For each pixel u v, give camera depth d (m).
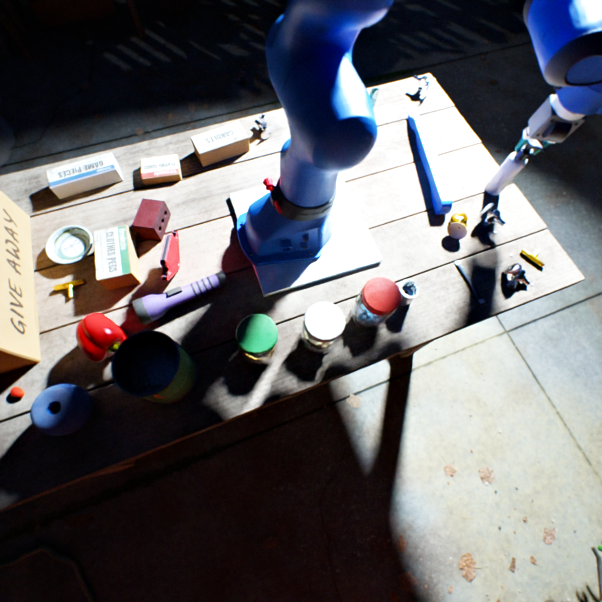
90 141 1.910
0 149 1.858
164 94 2.072
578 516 1.318
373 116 0.431
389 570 1.228
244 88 2.122
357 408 1.433
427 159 0.863
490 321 1.607
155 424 0.634
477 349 1.553
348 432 1.396
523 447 1.404
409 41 2.367
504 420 1.441
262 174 0.865
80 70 2.118
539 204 1.881
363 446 1.379
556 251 0.816
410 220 0.832
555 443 1.415
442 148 0.925
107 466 0.606
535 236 0.830
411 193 0.863
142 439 0.624
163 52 2.214
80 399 0.593
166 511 1.266
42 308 0.708
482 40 2.407
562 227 1.829
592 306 1.660
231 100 2.078
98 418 0.634
